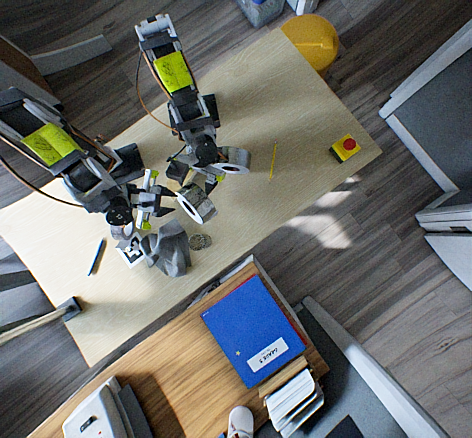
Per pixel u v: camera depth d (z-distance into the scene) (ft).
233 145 3.049
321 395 2.495
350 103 5.755
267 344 2.837
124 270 2.913
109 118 5.820
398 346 5.185
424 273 5.328
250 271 2.955
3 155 5.760
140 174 2.999
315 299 5.313
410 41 5.879
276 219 2.944
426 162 5.421
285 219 2.943
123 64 5.958
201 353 2.868
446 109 4.453
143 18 6.070
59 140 1.792
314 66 4.478
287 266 5.394
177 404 2.816
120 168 2.818
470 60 3.937
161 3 6.100
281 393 2.602
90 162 1.814
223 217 2.958
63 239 2.964
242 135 3.060
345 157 2.827
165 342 2.888
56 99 5.421
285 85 3.117
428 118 4.794
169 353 2.874
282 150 3.031
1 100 1.738
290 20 4.582
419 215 5.330
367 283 5.328
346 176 2.984
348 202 5.517
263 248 5.443
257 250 5.441
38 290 5.435
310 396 2.450
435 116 4.665
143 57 5.968
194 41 5.989
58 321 5.359
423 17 5.919
